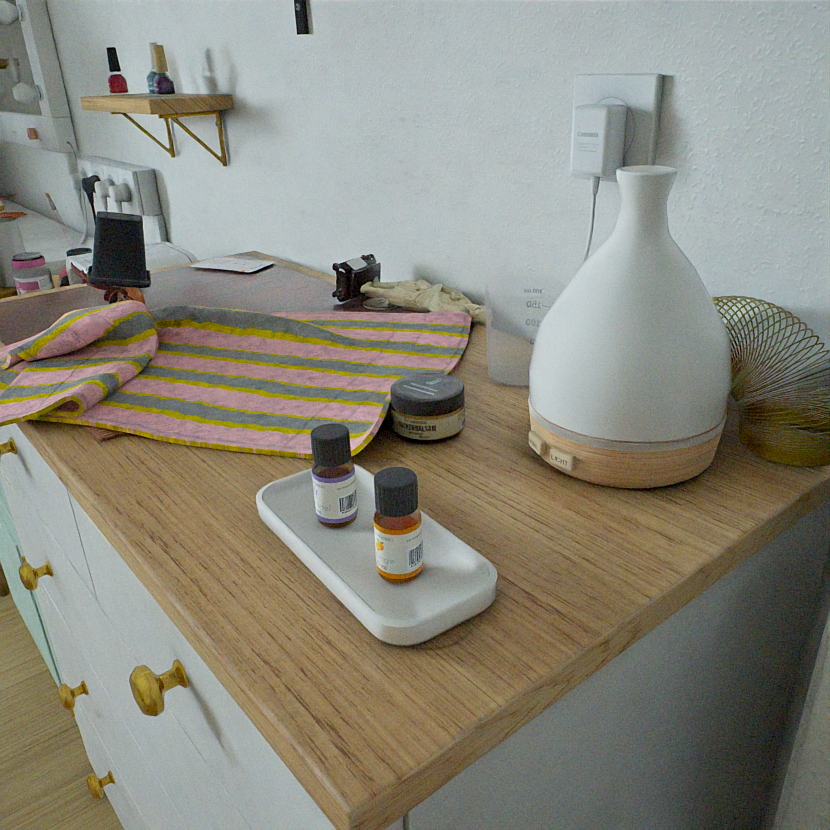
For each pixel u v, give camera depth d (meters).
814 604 0.621
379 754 0.312
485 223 0.787
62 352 0.703
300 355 0.720
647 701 0.447
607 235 0.672
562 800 0.416
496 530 0.456
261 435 0.573
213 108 1.104
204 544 0.453
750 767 0.626
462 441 0.563
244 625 0.386
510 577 0.415
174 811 0.707
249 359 0.715
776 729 0.639
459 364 0.705
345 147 0.939
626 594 0.398
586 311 0.468
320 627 0.383
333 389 0.649
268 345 0.745
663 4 0.569
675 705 0.477
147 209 1.448
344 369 0.688
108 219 0.849
